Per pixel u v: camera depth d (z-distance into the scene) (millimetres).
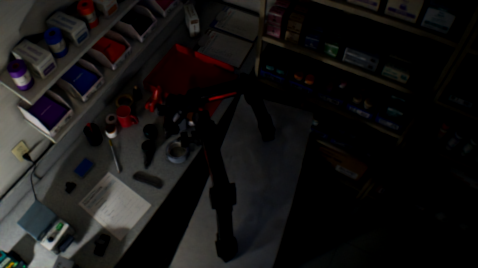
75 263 1368
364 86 1763
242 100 1872
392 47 1593
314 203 2216
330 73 1872
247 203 1482
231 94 1463
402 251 1827
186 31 2357
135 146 1827
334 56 1623
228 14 2389
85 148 1871
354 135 1878
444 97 1320
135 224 1535
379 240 1922
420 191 1751
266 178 1544
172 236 2084
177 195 2234
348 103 1799
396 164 1754
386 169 1795
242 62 2080
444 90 1303
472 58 1390
